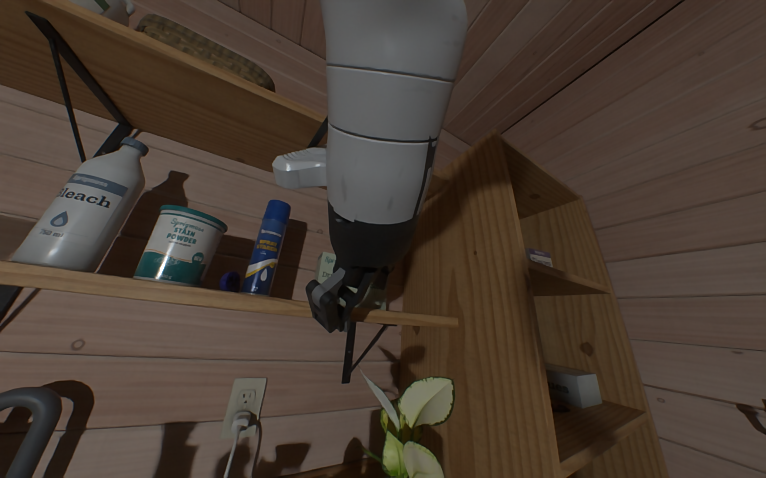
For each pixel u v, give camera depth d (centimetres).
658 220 54.1
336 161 11.0
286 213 45.2
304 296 54.4
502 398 33.2
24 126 37.9
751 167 42.5
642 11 60.9
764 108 42.3
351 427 49.9
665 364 47.4
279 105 38.7
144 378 36.3
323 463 45.0
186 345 40.5
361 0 6.5
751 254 40.5
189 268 31.7
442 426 42.1
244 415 39.7
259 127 44.2
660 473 41.2
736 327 40.2
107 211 31.0
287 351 48.7
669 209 52.6
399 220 12.6
